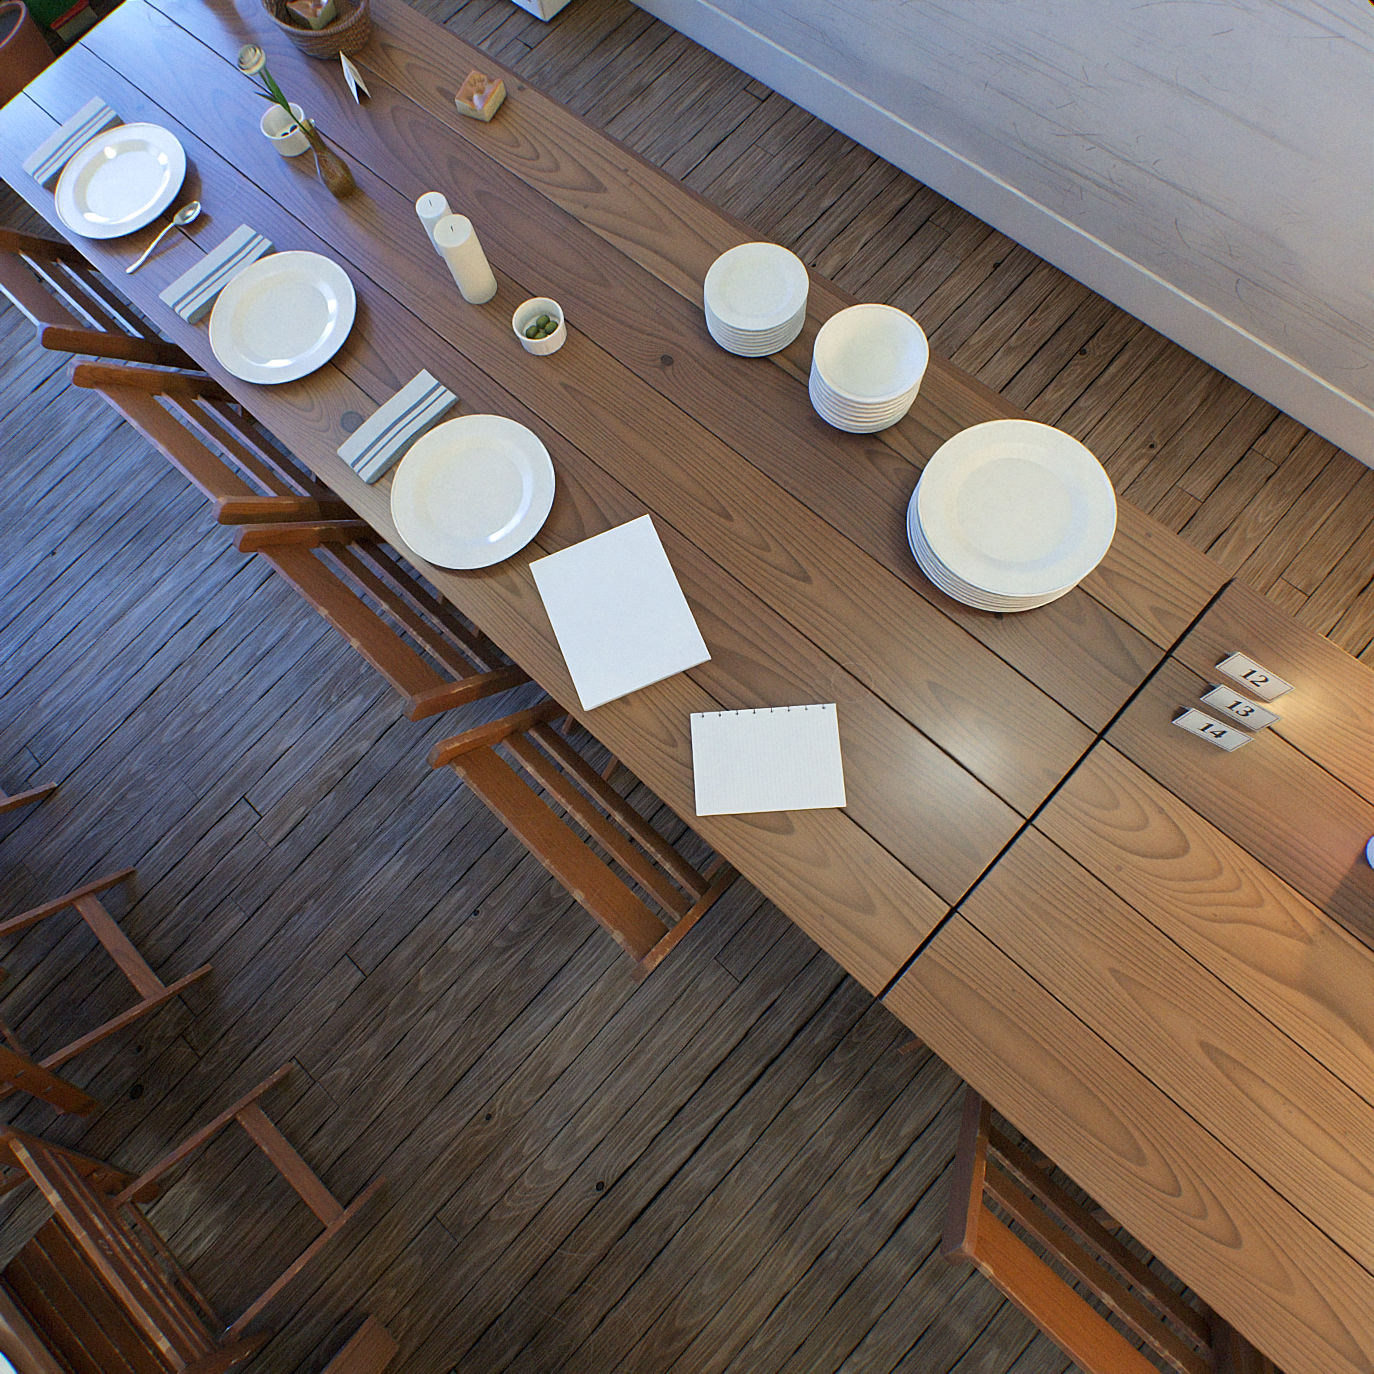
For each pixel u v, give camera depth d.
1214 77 1.505
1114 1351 0.926
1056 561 1.044
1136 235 1.874
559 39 2.427
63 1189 1.076
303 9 1.464
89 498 2.195
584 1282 1.641
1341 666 1.060
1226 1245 0.920
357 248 1.367
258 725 1.992
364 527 1.401
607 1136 1.702
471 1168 1.711
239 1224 1.726
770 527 1.178
